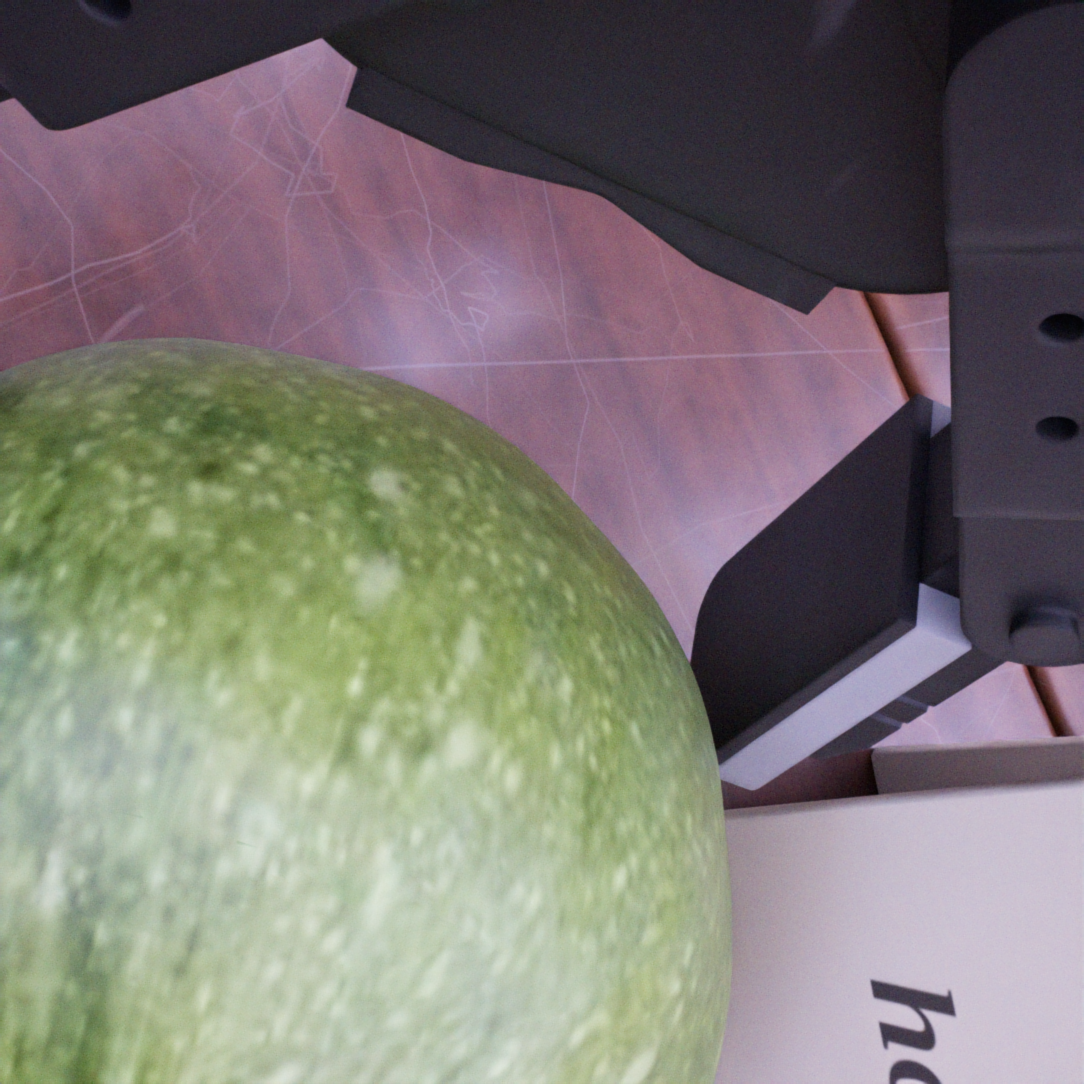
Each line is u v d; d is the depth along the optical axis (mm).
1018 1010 161
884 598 142
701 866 133
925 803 167
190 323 209
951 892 165
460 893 114
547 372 231
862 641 143
